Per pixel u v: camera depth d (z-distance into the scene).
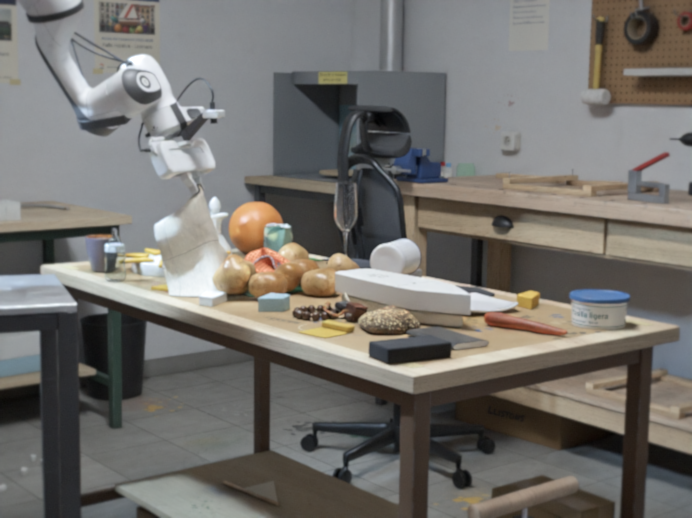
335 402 4.584
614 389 3.874
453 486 3.618
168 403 4.532
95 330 4.505
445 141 4.990
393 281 2.281
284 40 5.195
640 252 3.538
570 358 2.036
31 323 2.239
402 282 2.271
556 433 4.007
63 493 2.305
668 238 3.454
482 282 4.878
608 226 3.644
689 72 3.870
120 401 4.173
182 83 4.893
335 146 5.345
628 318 2.304
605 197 3.713
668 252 3.458
